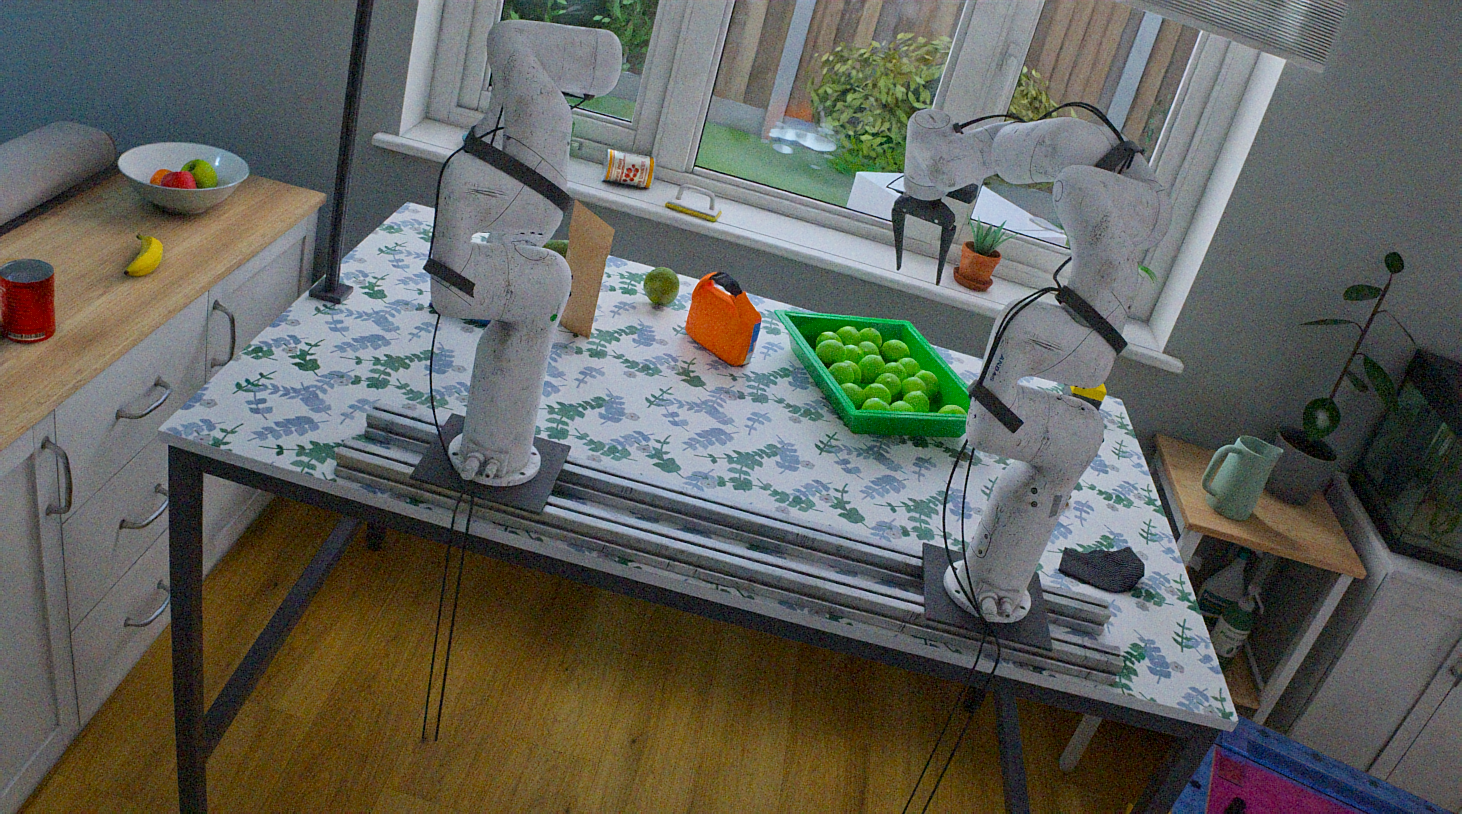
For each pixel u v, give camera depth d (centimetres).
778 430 198.1
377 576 273.2
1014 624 158.2
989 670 158.4
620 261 242.7
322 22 252.1
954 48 257.1
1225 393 266.9
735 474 182.8
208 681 231.1
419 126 270.9
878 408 203.4
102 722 214.0
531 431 157.2
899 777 259.1
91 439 183.9
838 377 209.3
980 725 280.9
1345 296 236.4
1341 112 234.0
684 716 259.7
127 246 212.9
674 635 282.7
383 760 226.7
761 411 202.3
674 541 156.8
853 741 265.8
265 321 246.8
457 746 235.1
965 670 160.0
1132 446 227.9
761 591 157.5
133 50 259.7
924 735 273.2
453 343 196.1
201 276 210.1
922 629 157.7
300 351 181.7
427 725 237.8
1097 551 188.8
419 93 267.3
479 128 168.6
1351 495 259.6
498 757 235.5
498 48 142.1
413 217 236.7
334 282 197.9
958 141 176.5
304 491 158.0
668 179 277.8
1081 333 143.0
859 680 285.0
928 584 161.6
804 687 277.9
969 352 270.4
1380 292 250.7
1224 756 218.3
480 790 226.9
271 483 158.0
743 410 201.0
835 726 268.7
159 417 207.0
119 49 259.9
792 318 225.4
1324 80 231.6
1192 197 263.8
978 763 269.0
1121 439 229.4
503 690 252.4
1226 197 247.4
